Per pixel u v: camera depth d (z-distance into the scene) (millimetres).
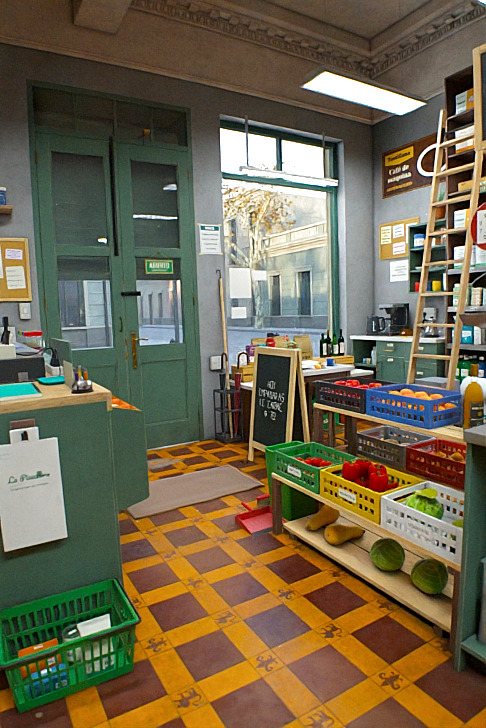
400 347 4693
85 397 1704
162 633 1766
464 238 4289
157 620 1845
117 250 3925
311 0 4246
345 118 5051
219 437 4437
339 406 2469
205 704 1421
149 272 4069
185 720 1361
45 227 3621
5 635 1588
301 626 1782
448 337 4283
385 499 1821
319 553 2333
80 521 1732
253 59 4416
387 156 5104
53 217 3648
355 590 2004
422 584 1823
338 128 5016
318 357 5134
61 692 1448
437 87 4475
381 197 5251
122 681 1522
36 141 3526
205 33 4143
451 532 1564
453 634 1577
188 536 2563
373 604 1899
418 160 4759
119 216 3909
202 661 1611
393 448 2558
